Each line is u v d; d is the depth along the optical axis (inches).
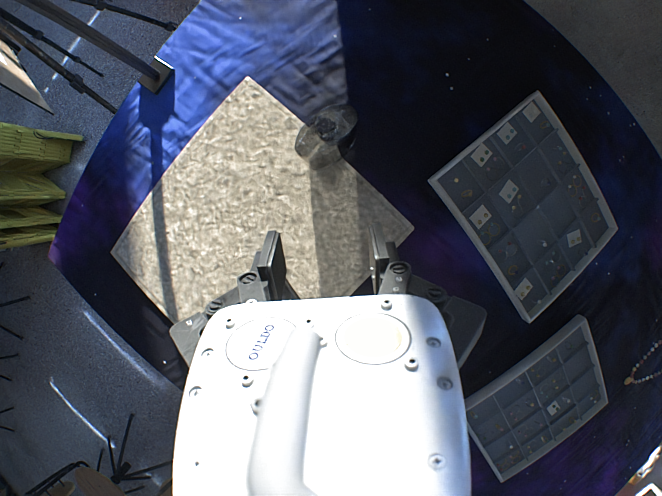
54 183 58.22
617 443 22.98
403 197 21.59
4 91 56.48
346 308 5.22
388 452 3.07
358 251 21.95
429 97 20.75
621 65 16.50
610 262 21.17
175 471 3.05
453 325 5.45
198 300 22.89
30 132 43.50
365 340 4.51
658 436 22.75
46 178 57.82
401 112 20.98
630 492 43.78
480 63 20.22
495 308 22.07
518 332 22.17
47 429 67.26
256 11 20.56
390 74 20.71
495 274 21.46
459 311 5.71
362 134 21.28
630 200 20.48
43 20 53.79
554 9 17.54
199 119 21.66
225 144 21.61
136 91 21.61
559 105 20.14
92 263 23.30
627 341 21.76
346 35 20.53
